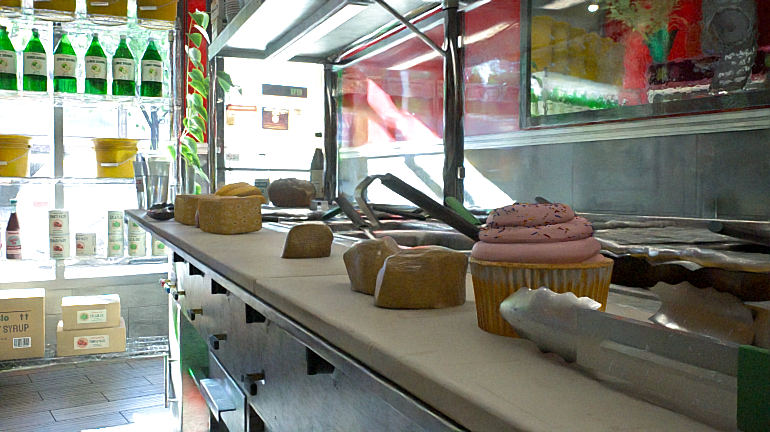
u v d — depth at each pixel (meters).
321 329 0.352
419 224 1.263
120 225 3.611
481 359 0.259
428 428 0.240
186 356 2.212
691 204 2.742
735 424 0.187
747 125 2.536
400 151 4.337
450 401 0.227
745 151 2.562
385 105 4.499
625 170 2.993
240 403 1.349
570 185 3.245
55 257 3.495
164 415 3.100
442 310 0.364
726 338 0.264
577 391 0.218
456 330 0.312
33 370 3.862
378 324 0.325
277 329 1.084
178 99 3.661
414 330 0.312
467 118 3.838
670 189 2.817
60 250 3.502
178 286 2.266
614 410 0.199
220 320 1.551
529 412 0.197
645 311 0.368
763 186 2.509
